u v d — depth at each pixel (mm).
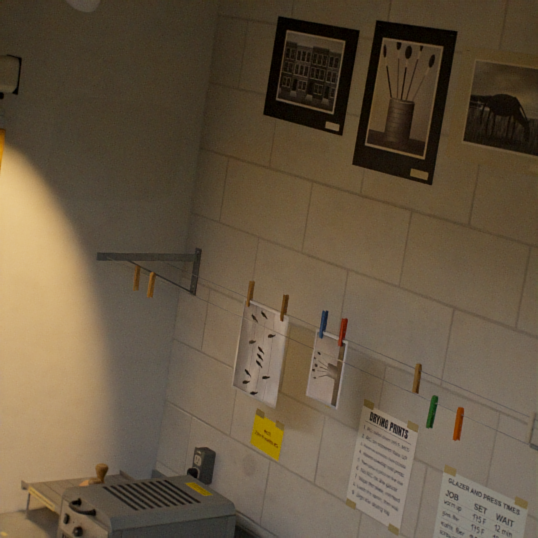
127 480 4183
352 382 3624
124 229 4095
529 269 3141
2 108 3750
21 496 4092
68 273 4012
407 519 3454
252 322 3691
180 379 4266
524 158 3152
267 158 3922
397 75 3488
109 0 3886
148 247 4162
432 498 3384
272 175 3903
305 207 3784
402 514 3467
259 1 3956
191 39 4083
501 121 3209
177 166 4158
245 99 4007
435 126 3381
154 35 4003
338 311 3671
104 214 4040
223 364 4085
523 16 3160
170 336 4290
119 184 4047
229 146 4068
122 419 4252
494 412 3223
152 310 4225
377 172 3552
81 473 4205
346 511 3640
